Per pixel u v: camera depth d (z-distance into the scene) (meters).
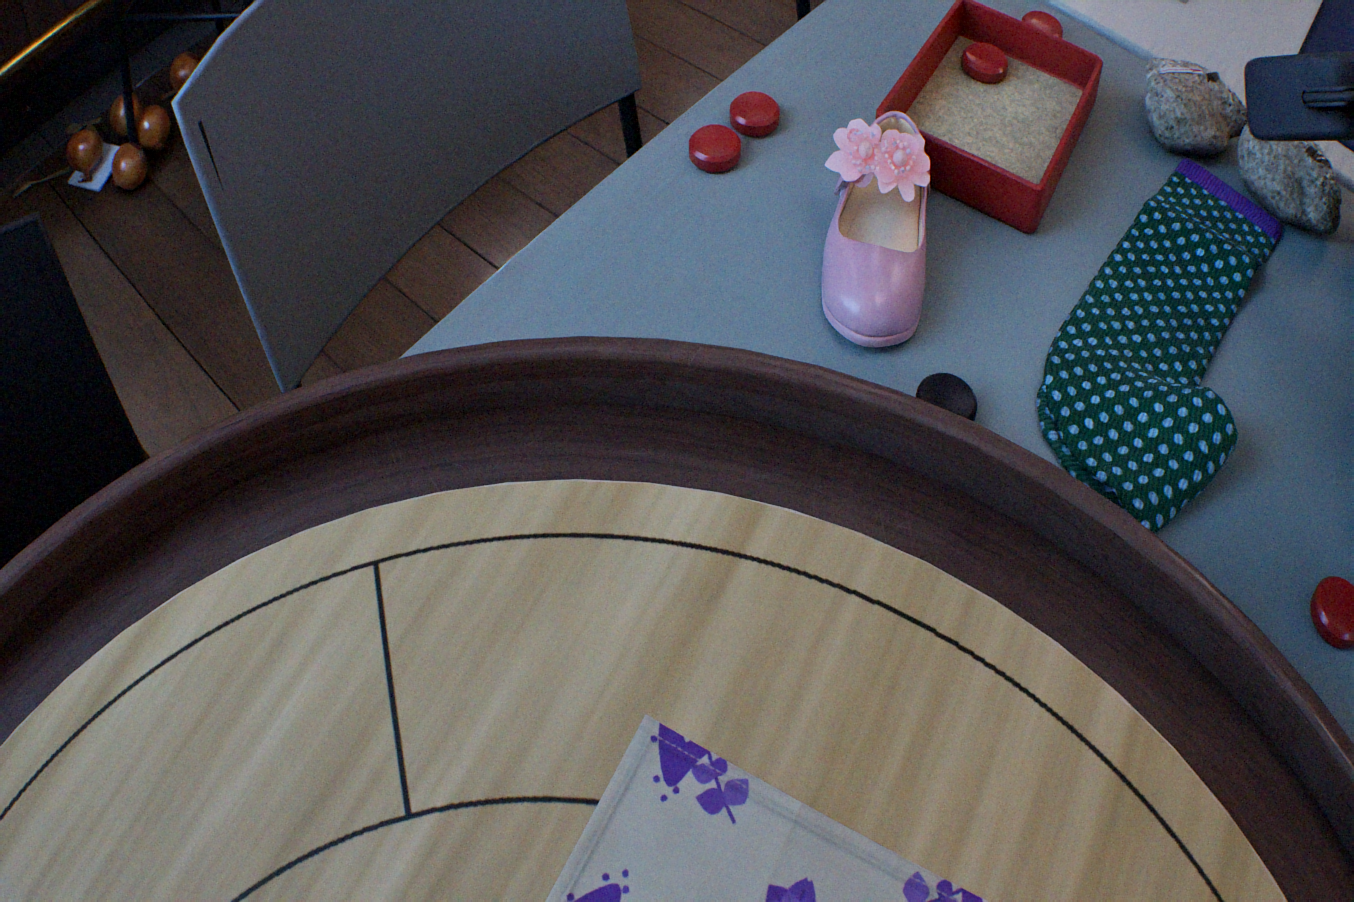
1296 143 0.610
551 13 0.866
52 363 0.612
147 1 2.145
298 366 0.757
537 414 0.532
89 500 0.470
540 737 0.423
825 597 0.457
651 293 0.592
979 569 0.478
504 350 0.516
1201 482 0.498
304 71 0.716
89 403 0.636
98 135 1.902
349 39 0.742
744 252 0.610
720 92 0.697
